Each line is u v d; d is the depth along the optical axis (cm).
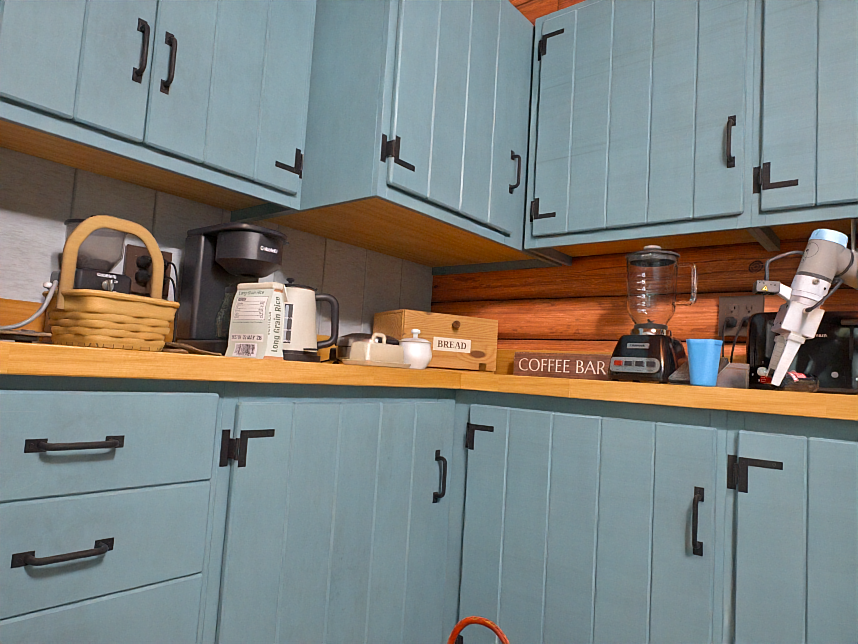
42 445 83.9
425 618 151.8
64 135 116.0
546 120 187.7
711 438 121.6
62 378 89.5
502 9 181.3
